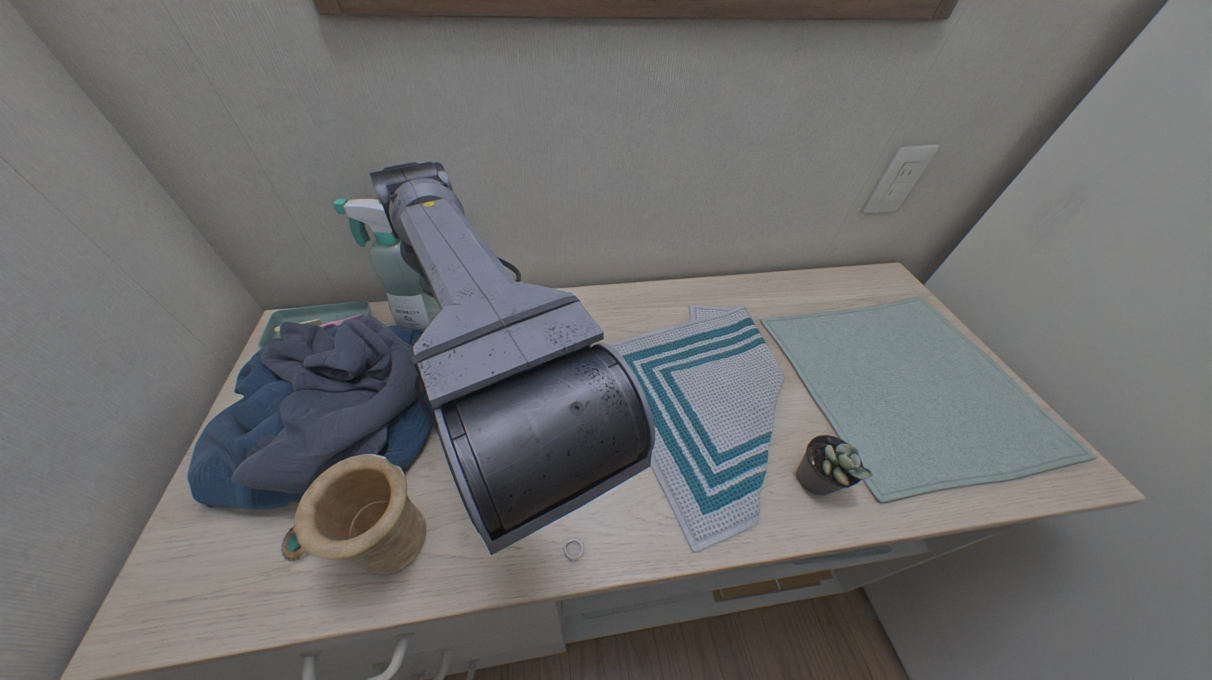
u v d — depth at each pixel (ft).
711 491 1.671
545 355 0.582
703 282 2.572
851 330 2.316
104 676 1.250
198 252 1.918
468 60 1.589
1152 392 1.885
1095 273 2.036
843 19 1.652
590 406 0.540
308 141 1.716
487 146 1.838
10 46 1.293
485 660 2.718
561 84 1.699
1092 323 2.063
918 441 1.859
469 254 0.796
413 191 1.008
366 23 1.463
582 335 0.612
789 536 1.577
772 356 2.111
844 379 2.080
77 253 1.419
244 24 1.418
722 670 3.393
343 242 2.084
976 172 2.362
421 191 1.013
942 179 2.362
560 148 1.894
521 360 0.574
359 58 1.534
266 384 1.627
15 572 1.191
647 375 2.054
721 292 2.514
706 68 1.737
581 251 2.352
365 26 1.468
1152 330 1.868
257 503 1.501
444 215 0.954
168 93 1.529
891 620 3.506
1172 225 1.784
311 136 1.704
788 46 1.723
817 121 1.987
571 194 2.076
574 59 1.639
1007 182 2.453
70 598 1.314
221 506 1.582
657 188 2.124
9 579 1.177
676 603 3.450
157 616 1.349
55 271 1.351
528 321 0.631
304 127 1.676
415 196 1.008
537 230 2.203
